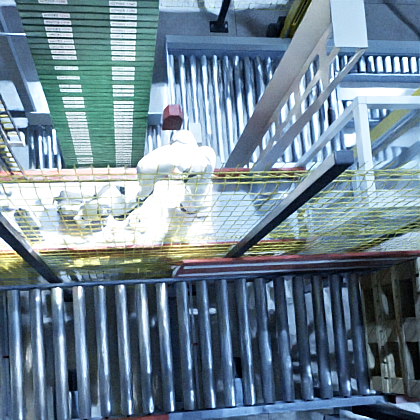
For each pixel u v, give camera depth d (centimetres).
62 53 164.1
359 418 312.6
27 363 287.4
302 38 148.5
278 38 311.0
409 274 198.5
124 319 223.8
